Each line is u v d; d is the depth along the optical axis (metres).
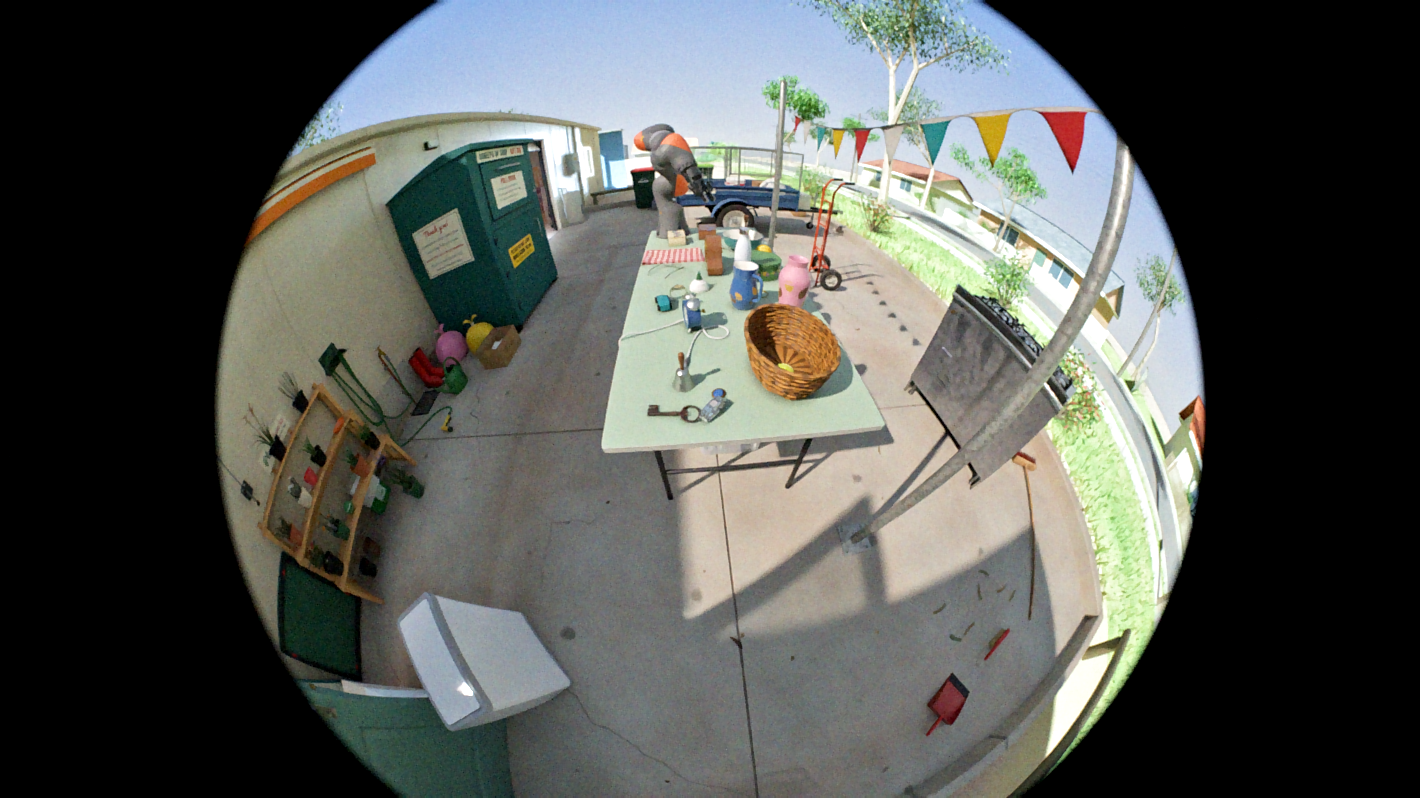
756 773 0.496
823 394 0.775
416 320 1.699
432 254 1.463
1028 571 0.847
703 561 1.158
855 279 2.998
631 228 4.334
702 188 0.948
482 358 1.884
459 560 1.033
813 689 0.761
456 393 1.793
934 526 1.179
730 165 4.781
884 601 0.978
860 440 1.550
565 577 1.074
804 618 0.977
